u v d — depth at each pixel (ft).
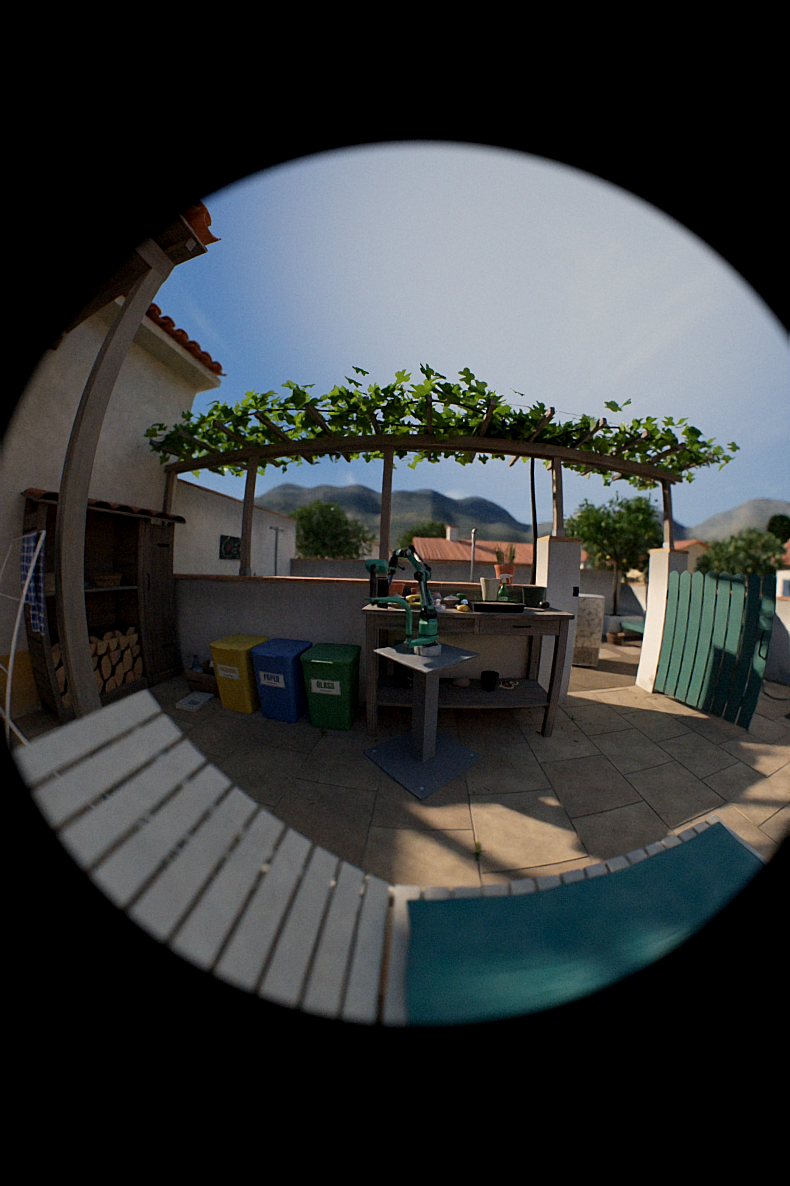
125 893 0.393
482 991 0.574
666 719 5.155
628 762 3.977
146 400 5.447
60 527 1.660
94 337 2.753
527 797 3.577
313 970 0.615
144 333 3.976
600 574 17.319
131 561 5.424
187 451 6.617
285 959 0.607
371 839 2.801
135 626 5.528
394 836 2.887
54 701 2.643
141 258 1.171
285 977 0.501
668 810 2.553
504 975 0.666
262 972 0.802
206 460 6.955
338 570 17.817
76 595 1.905
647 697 6.547
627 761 4.013
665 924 0.656
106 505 4.094
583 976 0.528
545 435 6.795
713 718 4.586
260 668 5.448
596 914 0.962
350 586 6.921
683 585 5.876
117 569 5.460
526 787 3.820
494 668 6.935
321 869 1.344
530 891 1.391
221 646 5.410
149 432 5.182
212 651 5.449
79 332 2.247
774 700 4.256
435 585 6.793
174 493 7.707
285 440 6.802
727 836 1.098
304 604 6.984
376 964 0.810
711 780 2.760
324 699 5.456
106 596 5.183
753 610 3.767
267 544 14.858
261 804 3.073
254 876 0.999
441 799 3.658
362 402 5.134
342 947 0.844
